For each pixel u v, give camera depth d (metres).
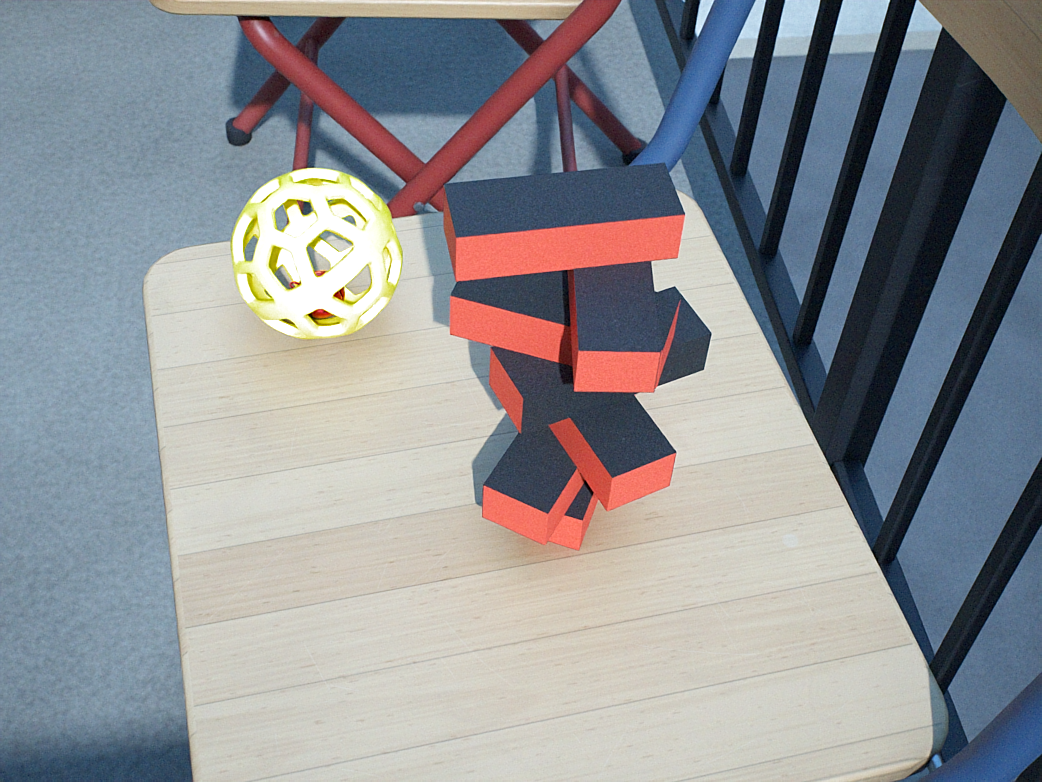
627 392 0.629
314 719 0.600
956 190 0.929
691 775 0.590
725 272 0.794
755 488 0.693
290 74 1.005
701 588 0.652
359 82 1.631
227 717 0.600
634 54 1.693
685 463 0.701
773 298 1.268
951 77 0.864
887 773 0.597
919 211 0.939
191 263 0.782
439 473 0.691
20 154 1.518
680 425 0.718
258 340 0.745
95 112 1.572
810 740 0.603
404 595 0.644
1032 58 0.585
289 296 0.692
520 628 0.634
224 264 0.783
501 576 0.652
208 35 1.678
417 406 0.719
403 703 0.607
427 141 1.565
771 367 0.747
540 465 0.634
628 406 0.627
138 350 1.337
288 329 0.729
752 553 0.667
